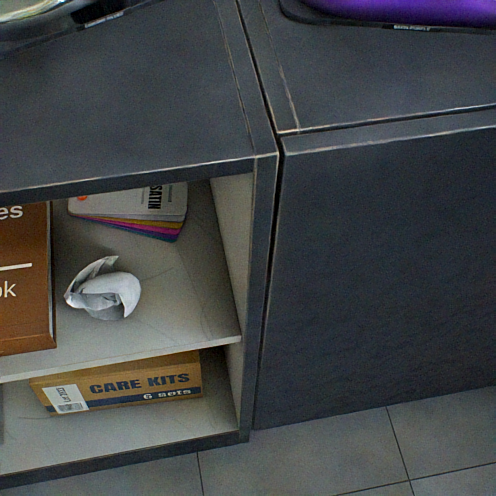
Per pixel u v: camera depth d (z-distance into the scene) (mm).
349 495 1043
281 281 638
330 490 1046
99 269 751
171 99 501
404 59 532
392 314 759
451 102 508
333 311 720
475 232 633
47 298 727
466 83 520
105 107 495
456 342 880
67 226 827
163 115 492
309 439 1088
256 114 495
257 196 514
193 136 482
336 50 536
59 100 497
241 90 508
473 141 509
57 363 729
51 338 716
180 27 545
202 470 1057
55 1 513
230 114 495
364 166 509
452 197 572
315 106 502
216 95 505
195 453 1071
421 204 571
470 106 506
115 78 511
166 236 817
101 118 489
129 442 1007
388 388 989
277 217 546
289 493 1042
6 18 508
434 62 531
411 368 932
